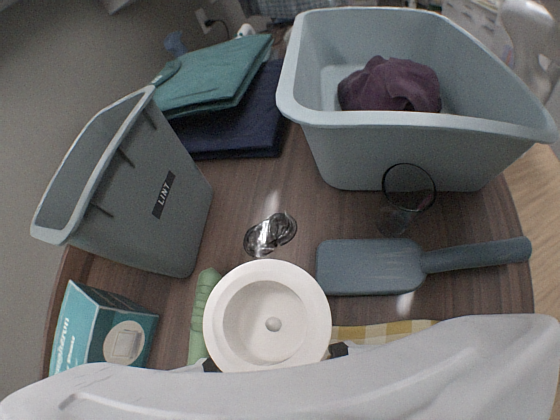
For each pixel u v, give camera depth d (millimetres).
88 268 301
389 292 175
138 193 166
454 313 158
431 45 279
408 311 176
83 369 58
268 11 798
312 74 283
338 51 364
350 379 58
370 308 188
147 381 62
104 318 160
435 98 219
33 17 141
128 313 190
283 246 243
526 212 293
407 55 329
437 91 217
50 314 211
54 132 277
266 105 321
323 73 388
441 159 163
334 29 326
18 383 136
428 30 264
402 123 123
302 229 247
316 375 66
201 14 653
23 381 149
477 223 190
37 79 209
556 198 265
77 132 330
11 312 177
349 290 185
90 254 308
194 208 255
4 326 155
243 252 252
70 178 174
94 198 122
